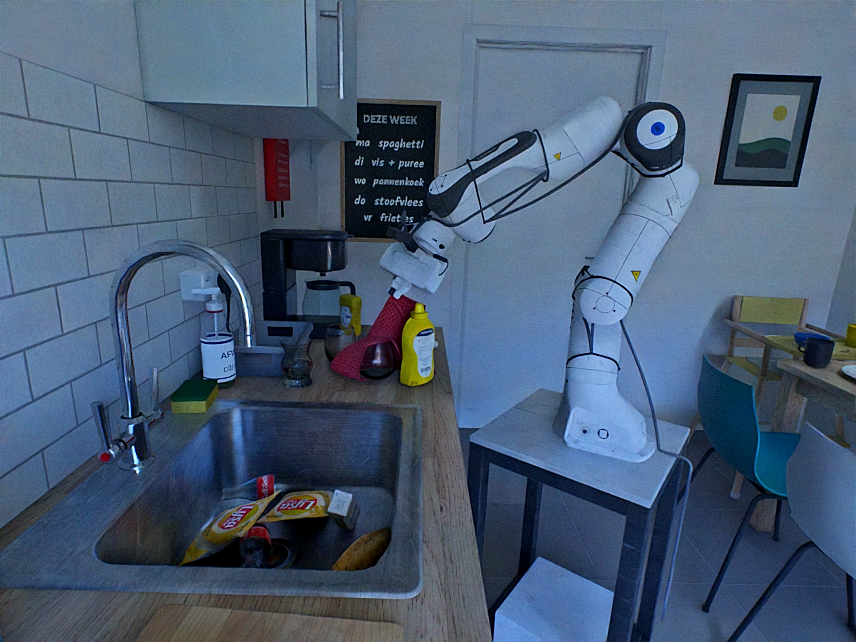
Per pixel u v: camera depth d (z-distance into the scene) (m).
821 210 2.561
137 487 0.724
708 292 2.670
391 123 2.437
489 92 2.473
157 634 0.464
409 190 2.518
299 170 2.143
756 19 2.338
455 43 2.364
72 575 0.557
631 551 0.935
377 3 2.321
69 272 0.740
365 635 0.471
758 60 2.382
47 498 0.695
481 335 2.794
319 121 1.119
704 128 2.460
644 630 1.321
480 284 2.720
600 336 1.074
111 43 0.835
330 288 1.482
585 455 1.049
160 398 1.016
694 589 1.771
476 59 2.409
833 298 2.671
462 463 0.823
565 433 1.105
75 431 0.764
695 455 2.722
